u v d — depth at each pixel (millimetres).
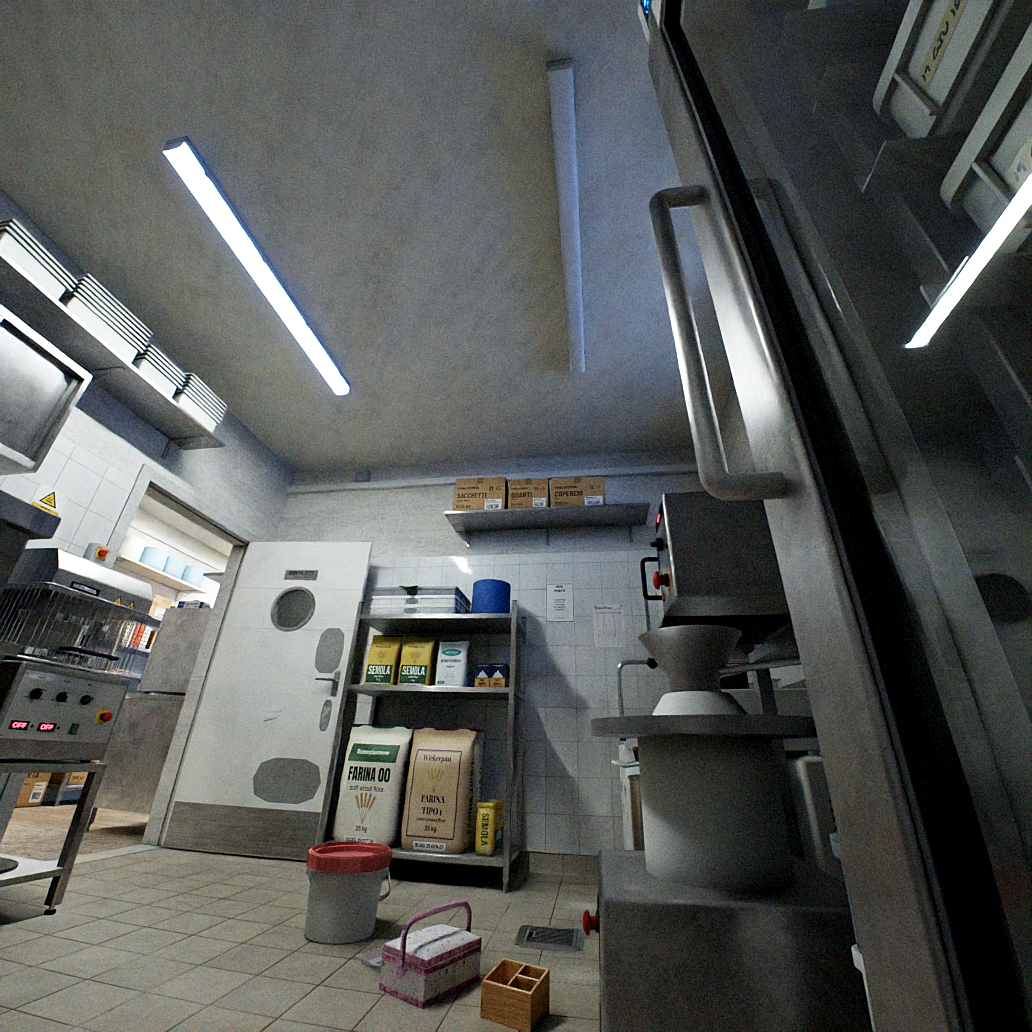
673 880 841
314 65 1675
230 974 1314
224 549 6165
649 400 3309
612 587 3363
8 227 1872
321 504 4106
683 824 863
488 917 1909
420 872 2562
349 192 2094
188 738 3055
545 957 1545
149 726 3224
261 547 3623
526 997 1143
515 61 1658
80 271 2440
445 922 1835
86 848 2561
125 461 2683
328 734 2963
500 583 3132
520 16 1545
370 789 2585
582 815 2747
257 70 1687
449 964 1303
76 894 1836
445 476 4041
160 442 2924
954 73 311
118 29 1565
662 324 2714
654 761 953
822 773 1322
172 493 2979
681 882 829
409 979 1254
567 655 3191
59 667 1723
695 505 1020
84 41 1590
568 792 2813
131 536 4758
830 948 677
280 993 1232
